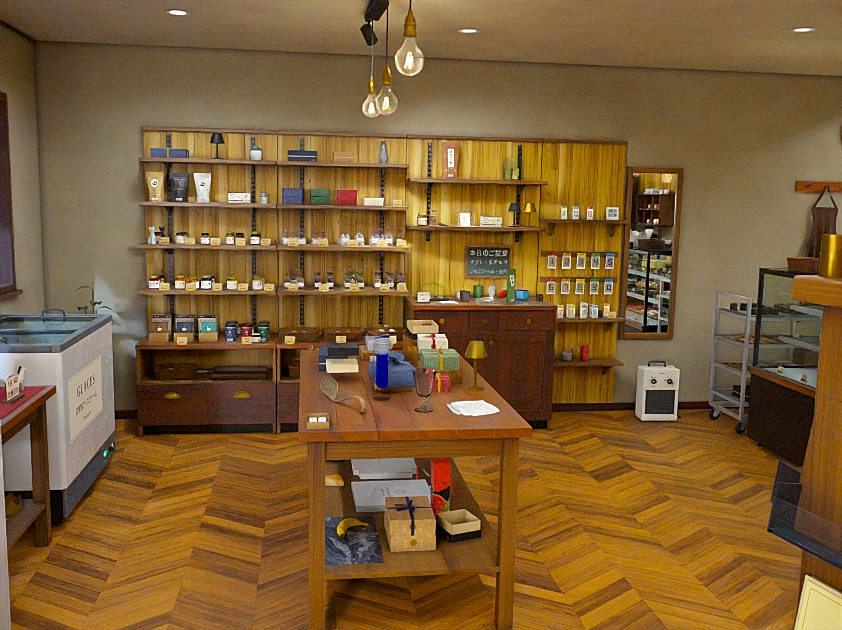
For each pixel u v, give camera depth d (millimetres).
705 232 6031
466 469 4703
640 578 3372
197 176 5303
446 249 5758
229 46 5305
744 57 5340
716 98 5905
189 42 5194
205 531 3761
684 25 4428
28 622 2933
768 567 3499
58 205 5386
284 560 3475
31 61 5182
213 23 4611
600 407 6094
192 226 5498
